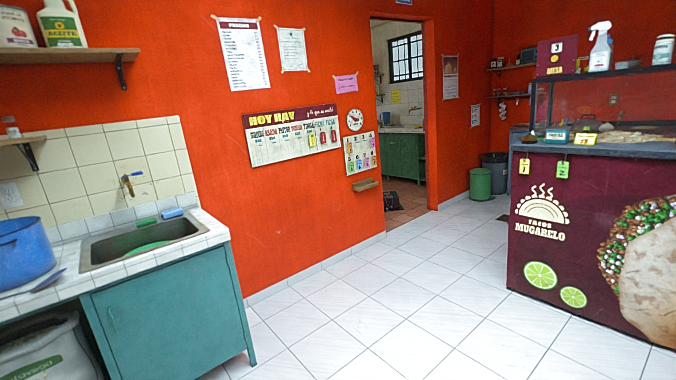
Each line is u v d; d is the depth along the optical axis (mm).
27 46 1294
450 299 2130
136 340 1364
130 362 1363
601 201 1608
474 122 3867
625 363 1526
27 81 1421
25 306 1102
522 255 2004
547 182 1784
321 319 2082
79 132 1558
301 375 1671
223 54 1926
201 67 1861
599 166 1578
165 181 1831
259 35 2047
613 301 1675
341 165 2647
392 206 3877
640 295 1580
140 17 1643
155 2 1673
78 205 1599
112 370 1325
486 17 3684
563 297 1871
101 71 1578
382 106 5506
